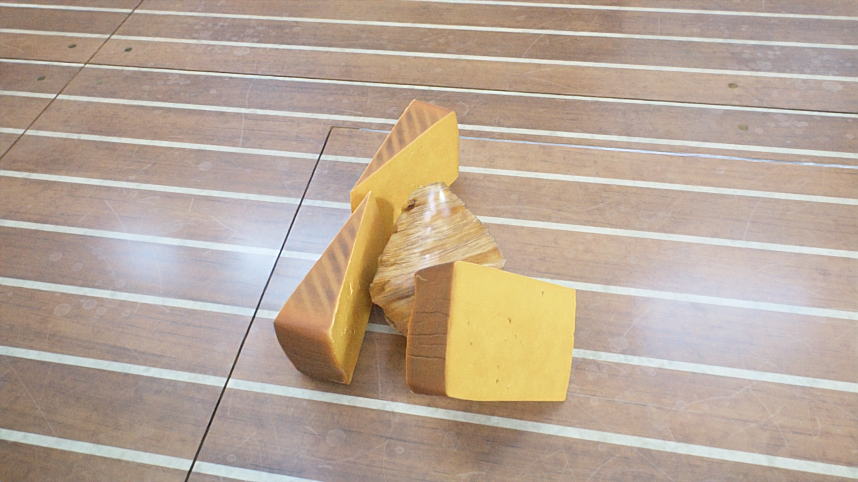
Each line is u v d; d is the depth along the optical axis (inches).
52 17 26.84
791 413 13.79
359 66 23.33
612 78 22.10
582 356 14.95
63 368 15.42
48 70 24.16
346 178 19.39
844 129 19.77
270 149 20.47
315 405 14.45
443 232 13.58
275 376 15.00
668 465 13.17
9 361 15.63
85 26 26.21
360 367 15.05
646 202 18.13
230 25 25.71
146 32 25.66
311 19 25.71
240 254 17.57
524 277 13.41
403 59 23.50
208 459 13.73
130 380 15.11
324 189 19.12
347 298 13.69
